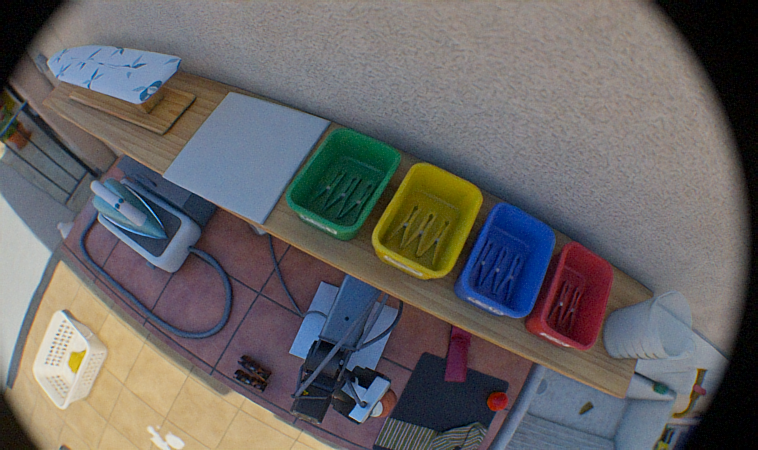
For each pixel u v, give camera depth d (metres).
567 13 0.192
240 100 0.532
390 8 0.283
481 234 0.407
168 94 0.531
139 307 0.834
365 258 0.458
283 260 0.913
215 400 1.552
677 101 0.187
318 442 1.511
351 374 0.619
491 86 0.320
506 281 0.440
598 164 0.325
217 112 0.525
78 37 0.571
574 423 1.021
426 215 0.466
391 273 0.453
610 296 0.451
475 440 0.757
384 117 0.463
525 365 0.840
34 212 1.191
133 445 1.402
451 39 0.288
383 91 0.413
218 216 0.946
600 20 0.178
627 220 0.368
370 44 0.344
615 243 0.424
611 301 0.448
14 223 1.073
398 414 0.791
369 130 0.509
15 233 1.100
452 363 0.828
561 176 0.382
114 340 1.607
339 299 0.540
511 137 0.374
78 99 0.537
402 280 0.450
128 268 0.882
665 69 0.172
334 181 0.477
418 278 0.447
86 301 1.665
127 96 0.408
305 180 0.436
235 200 0.473
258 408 1.555
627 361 0.416
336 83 0.438
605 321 0.438
